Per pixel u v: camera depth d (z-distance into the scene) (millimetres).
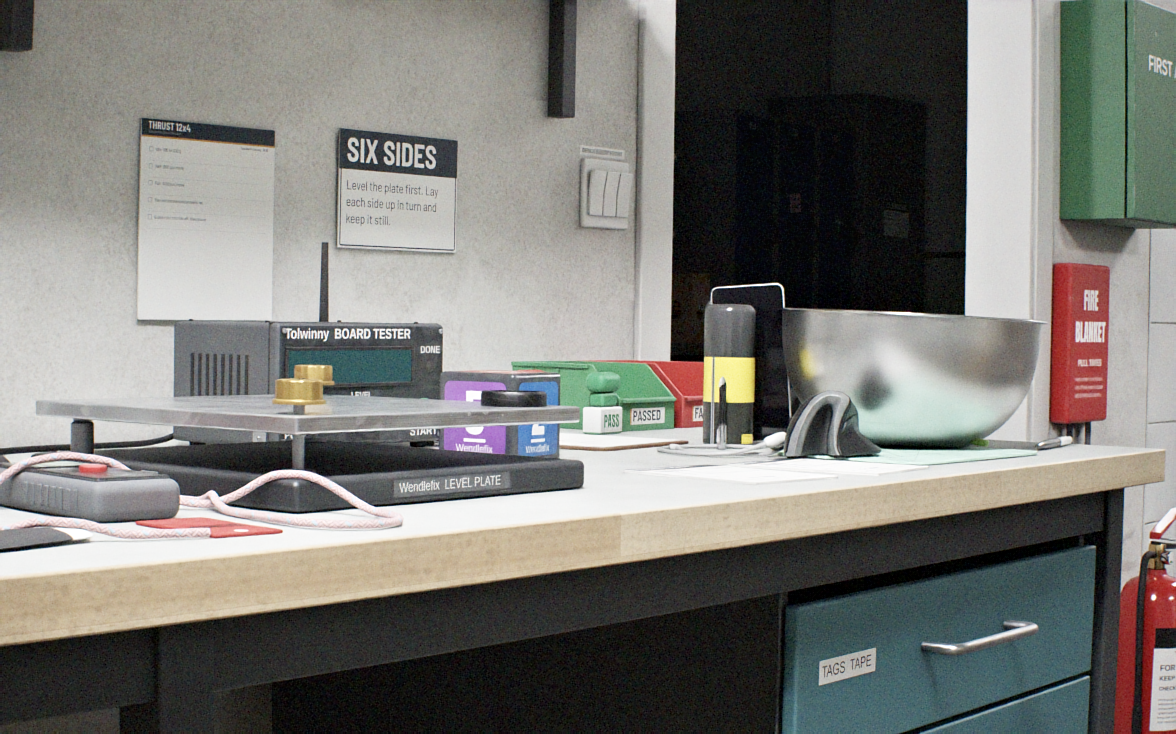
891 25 8702
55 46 1856
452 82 2295
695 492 1497
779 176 7797
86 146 1892
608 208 2507
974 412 1937
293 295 2114
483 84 2336
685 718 1643
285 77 2092
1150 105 3513
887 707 1692
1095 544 2057
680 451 1878
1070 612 1978
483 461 1478
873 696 1673
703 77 8149
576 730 1717
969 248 3534
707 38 8163
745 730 1605
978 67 3513
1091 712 2061
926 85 8599
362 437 1858
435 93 2273
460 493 1402
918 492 1651
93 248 1904
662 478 1620
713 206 7606
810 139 7963
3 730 1835
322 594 1122
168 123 1965
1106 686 2062
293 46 2099
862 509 1581
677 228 7715
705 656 1630
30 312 1848
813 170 7987
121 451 1504
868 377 1924
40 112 1847
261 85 2066
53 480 1228
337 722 1905
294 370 1655
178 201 1979
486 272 2353
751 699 1601
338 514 1289
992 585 1837
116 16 1912
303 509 1286
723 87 8262
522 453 1725
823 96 8343
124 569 1011
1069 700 1987
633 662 1677
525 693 1753
